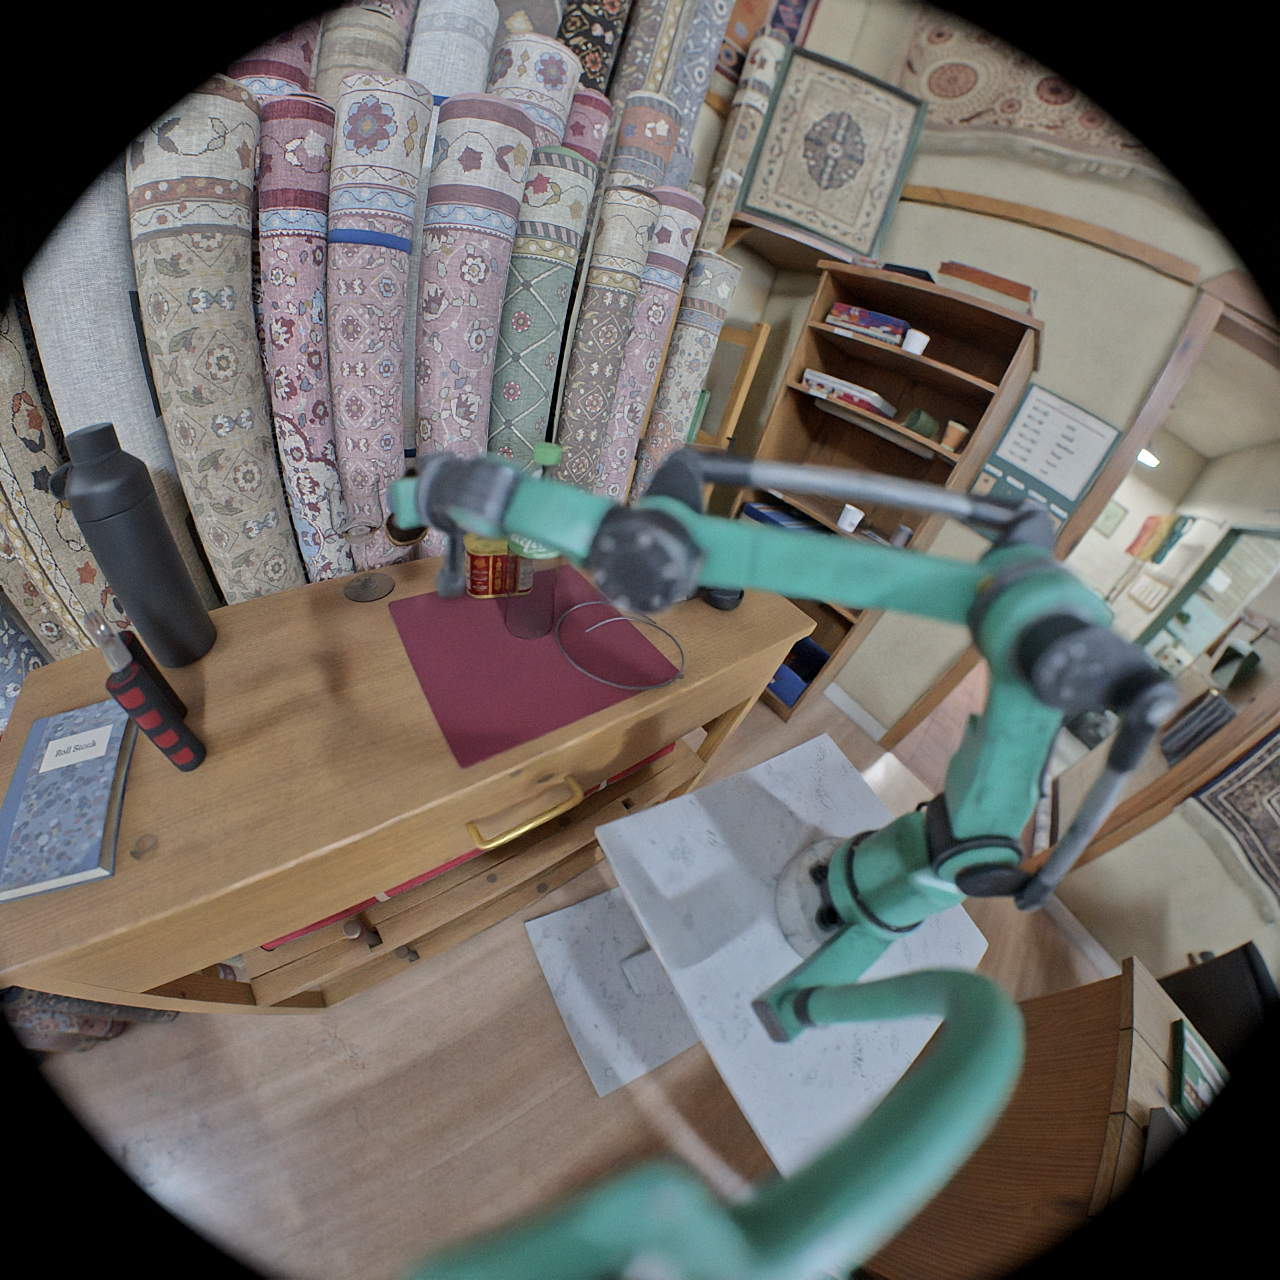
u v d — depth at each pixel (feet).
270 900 0.891
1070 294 2.206
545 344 1.732
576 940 3.148
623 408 2.311
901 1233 0.816
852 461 5.021
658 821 1.373
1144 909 2.888
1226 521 3.934
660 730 2.000
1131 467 2.451
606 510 0.622
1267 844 1.534
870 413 3.566
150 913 0.550
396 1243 0.999
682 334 2.114
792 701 5.694
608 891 3.563
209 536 1.231
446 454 0.849
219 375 0.888
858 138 2.389
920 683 5.377
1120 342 2.044
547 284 1.499
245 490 1.220
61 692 0.765
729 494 7.082
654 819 1.375
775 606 2.464
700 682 1.769
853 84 1.908
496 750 1.258
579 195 1.221
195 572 1.348
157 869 0.629
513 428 2.005
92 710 0.748
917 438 3.300
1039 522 0.474
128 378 0.706
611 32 0.975
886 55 1.722
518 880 2.390
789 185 2.968
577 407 2.056
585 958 3.045
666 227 1.536
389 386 1.373
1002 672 0.475
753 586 0.660
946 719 7.245
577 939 3.157
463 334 1.388
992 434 3.188
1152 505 7.282
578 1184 1.657
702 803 1.469
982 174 2.109
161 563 0.865
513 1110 2.006
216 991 1.078
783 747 5.597
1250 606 2.708
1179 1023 0.796
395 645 1.475
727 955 1.062
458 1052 2.237
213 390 0.901
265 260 0.836
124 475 0.645
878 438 4.613
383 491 1.664
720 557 0.649
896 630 5.476
